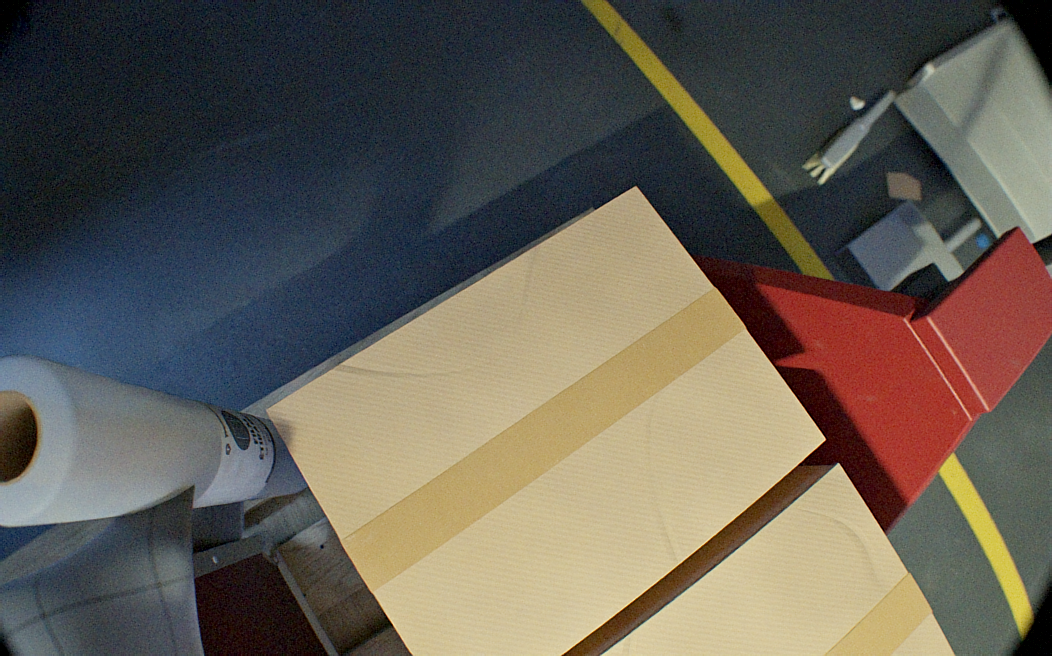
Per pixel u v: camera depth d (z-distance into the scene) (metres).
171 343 0.825
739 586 0.417
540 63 1.018
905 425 0.526
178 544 0.302
